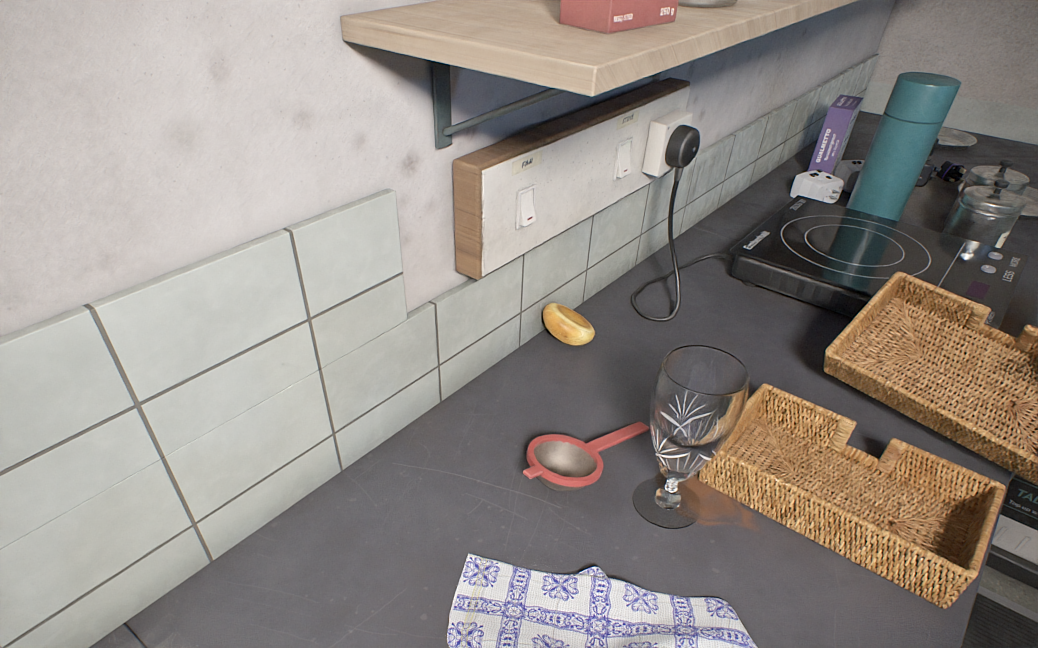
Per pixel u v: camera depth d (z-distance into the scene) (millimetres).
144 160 414
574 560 611
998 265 963
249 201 484
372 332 636
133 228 427
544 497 672
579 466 694
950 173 1372
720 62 1007
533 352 871
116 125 393
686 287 1014
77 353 422
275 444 600
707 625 546
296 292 541
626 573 601
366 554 612
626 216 960
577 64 373
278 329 543
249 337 524
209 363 505
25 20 339
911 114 1046
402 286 641
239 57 432
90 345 427
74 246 404
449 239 685
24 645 487
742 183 1301
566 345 885
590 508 661
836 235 1032
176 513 544
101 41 368
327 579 590
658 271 1053
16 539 445
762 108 1239
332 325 590
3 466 417
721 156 1149
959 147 1531
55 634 504
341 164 535
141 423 481
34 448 428
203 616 559
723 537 636
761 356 874
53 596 488
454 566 604
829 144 1315
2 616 462
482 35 427
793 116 1368
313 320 569
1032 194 1316
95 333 426
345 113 516
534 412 776
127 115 395
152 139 412
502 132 676
